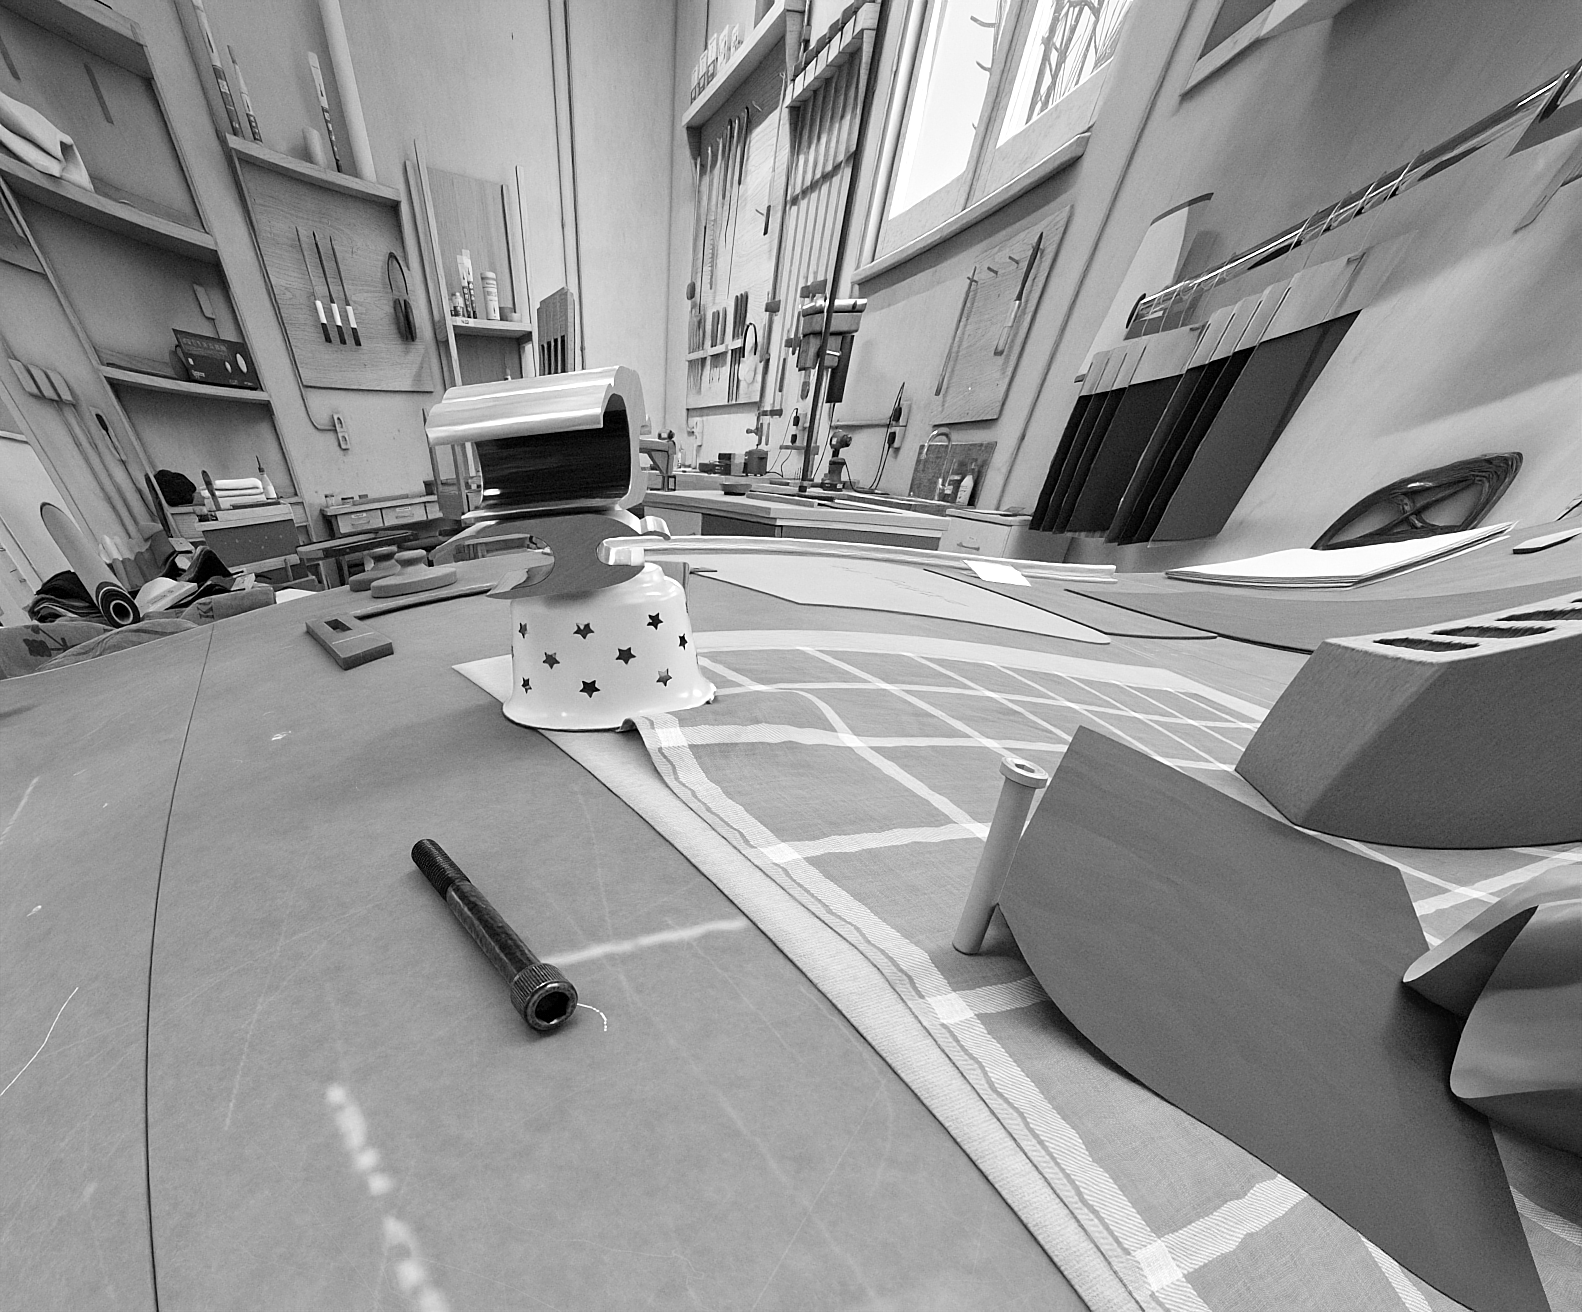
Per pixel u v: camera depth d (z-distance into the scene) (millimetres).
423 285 3409
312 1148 159
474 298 3354
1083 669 425
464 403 151
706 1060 170
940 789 246
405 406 3648
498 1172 155
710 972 187
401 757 267
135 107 3006
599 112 3363
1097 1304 137
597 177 3442
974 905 175
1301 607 683
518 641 249
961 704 312
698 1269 143
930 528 1443
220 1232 149
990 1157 155
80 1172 159
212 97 3037
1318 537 1822
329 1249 146
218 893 218
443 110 3208
